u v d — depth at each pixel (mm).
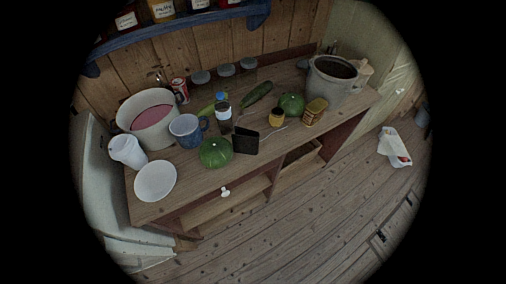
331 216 1217
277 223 1197
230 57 795
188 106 718
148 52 589
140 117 607
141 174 499
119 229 431
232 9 489
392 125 1794
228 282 966
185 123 587
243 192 905
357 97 761
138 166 511
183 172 527
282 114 599
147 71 638
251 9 517
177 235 835
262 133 625
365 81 707
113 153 425
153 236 618
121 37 387
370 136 1692
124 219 484
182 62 691
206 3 474
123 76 598
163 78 701
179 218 815
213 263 1035
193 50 680
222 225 1101
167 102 646
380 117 1481
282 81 830
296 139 607
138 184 480
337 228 1161
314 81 627
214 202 872
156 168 522
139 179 489
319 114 606
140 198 447
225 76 698
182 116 560
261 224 1194
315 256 1053
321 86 611
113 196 482
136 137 500
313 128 639
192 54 689
